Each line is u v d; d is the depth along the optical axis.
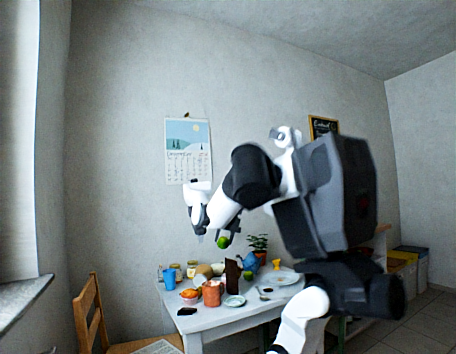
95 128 1.254
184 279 1.325
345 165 0.553
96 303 1.052
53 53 0.916
